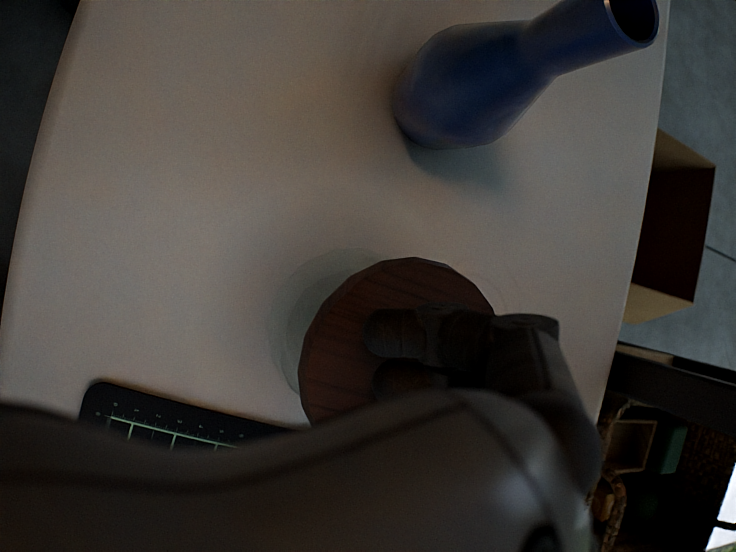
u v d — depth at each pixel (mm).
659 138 825
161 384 249
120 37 223
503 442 51
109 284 234
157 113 235
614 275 369
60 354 227
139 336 242
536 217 332
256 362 268
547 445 55
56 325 225
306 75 262
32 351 221
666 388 342
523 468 50
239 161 254
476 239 315
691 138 1481
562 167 338
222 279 256
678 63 1431
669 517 579
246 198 257
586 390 369
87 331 232
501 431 53
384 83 280
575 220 347
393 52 280
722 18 1527
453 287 174
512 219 325
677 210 948
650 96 370
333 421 53
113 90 225
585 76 340
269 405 273
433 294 171
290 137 263
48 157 216
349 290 159
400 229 293
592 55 160
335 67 268
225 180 252
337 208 277
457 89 217
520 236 329
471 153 307
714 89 1522
